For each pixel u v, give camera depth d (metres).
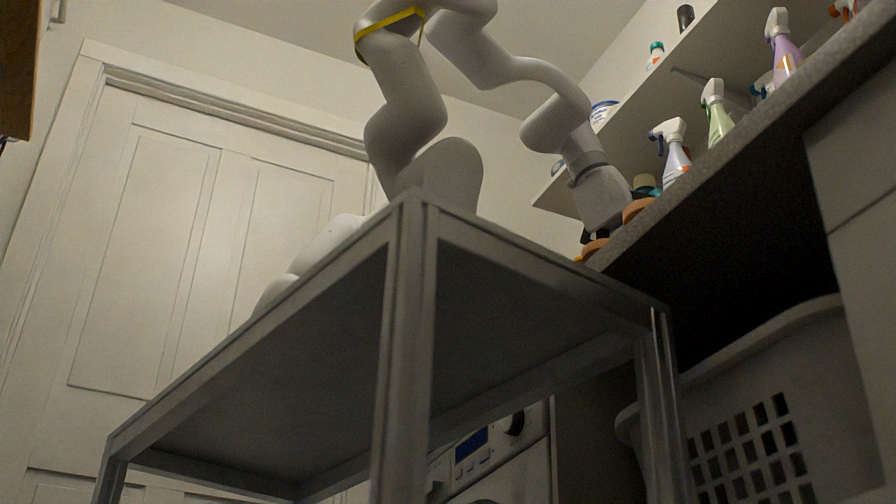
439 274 1.125
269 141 2.769
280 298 1.198
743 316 1.400
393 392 0.860
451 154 1.353
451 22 1.515
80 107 2.466
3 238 2.204
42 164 2.333
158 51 2.693
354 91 2.945
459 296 1.170
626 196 1.558
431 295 0.938
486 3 1.492
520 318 1.215
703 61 2.015
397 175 1.441
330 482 1.725
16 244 2.196
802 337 1.052
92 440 2.108
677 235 1.218
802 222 1.183
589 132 1.655
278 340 1.209
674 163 1.937
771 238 1.217
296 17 2.838
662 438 1.078
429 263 0.957
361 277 1.064
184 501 2.133
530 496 1.425
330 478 1.731
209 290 2.429
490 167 3.029
